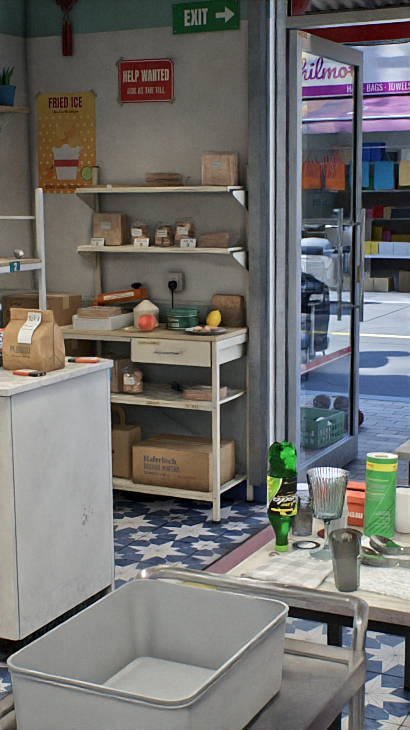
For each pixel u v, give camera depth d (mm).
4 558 3458
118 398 5120
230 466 5211
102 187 5210
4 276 5494
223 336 4908
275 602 1603
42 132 5566
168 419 5486
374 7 6359
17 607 3481
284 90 5034
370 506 2368
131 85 5303
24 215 5612
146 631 1703
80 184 5512
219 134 5139
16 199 5542
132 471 5308
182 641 1677
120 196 5423
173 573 1857
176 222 5307
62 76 5467
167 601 1684
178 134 5233
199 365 4894
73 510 3736
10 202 5499
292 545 2331
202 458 5009
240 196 5000
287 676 1647
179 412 5453
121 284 5495
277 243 5161
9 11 5394
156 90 5248
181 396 5113
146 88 5270
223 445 5133
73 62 5428
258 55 4917
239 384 5283
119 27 5287
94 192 5223
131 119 5332
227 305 5215
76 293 5621
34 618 3567
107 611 1627
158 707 1299
